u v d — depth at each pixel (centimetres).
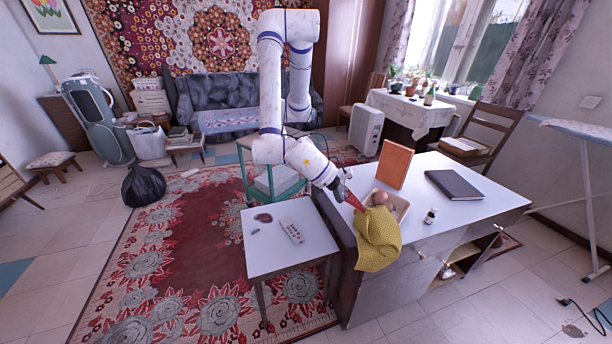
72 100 203.1
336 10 271.3
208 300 121.6
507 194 98.6
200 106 310.0
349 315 96.3
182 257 145.4
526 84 167.2
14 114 209.6
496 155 182.4
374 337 107.6
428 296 125.2
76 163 233.5
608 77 133.8
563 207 163.7
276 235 95.4
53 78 262.3
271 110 78.2
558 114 157.8
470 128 219.7
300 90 119.6
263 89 80.1
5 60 209.8
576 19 135.5
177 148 232.0
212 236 161.2
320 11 290.8
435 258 91.4
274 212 108.2
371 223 74.8
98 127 216.2
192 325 110.8
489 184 105.5
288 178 173.8
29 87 230.6
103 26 252.1
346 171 68.7
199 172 238.5
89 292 125.1
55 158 210.7
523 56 163.6
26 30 234.3
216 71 315.7
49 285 128.3
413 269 89.6
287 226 97.8
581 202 154.2
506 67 175.8
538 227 172.7
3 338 105.2
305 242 92.3
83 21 245.1
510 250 152.8
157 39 274.5
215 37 293.7
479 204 92.4
